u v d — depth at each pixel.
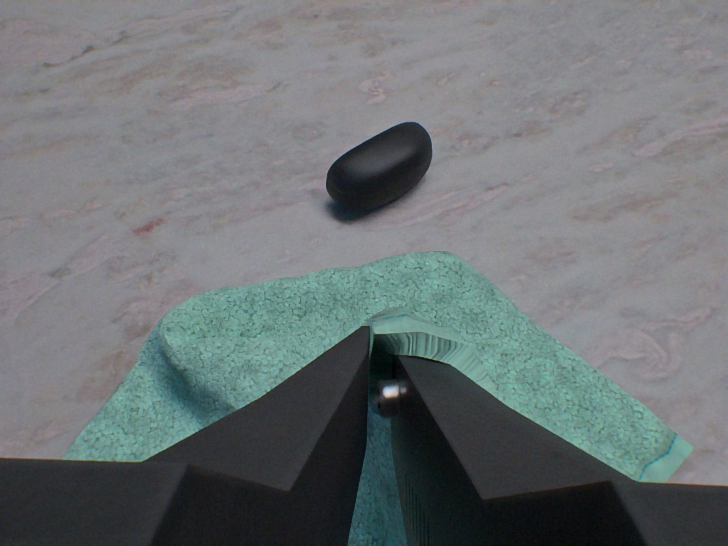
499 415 0.063
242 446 0.055
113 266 0.290
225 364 0.214
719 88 0.353
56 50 0.366
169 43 0.370
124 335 0.271
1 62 0.360
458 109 0.344
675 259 0.294
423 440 0.068
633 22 0.382
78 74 0.356
